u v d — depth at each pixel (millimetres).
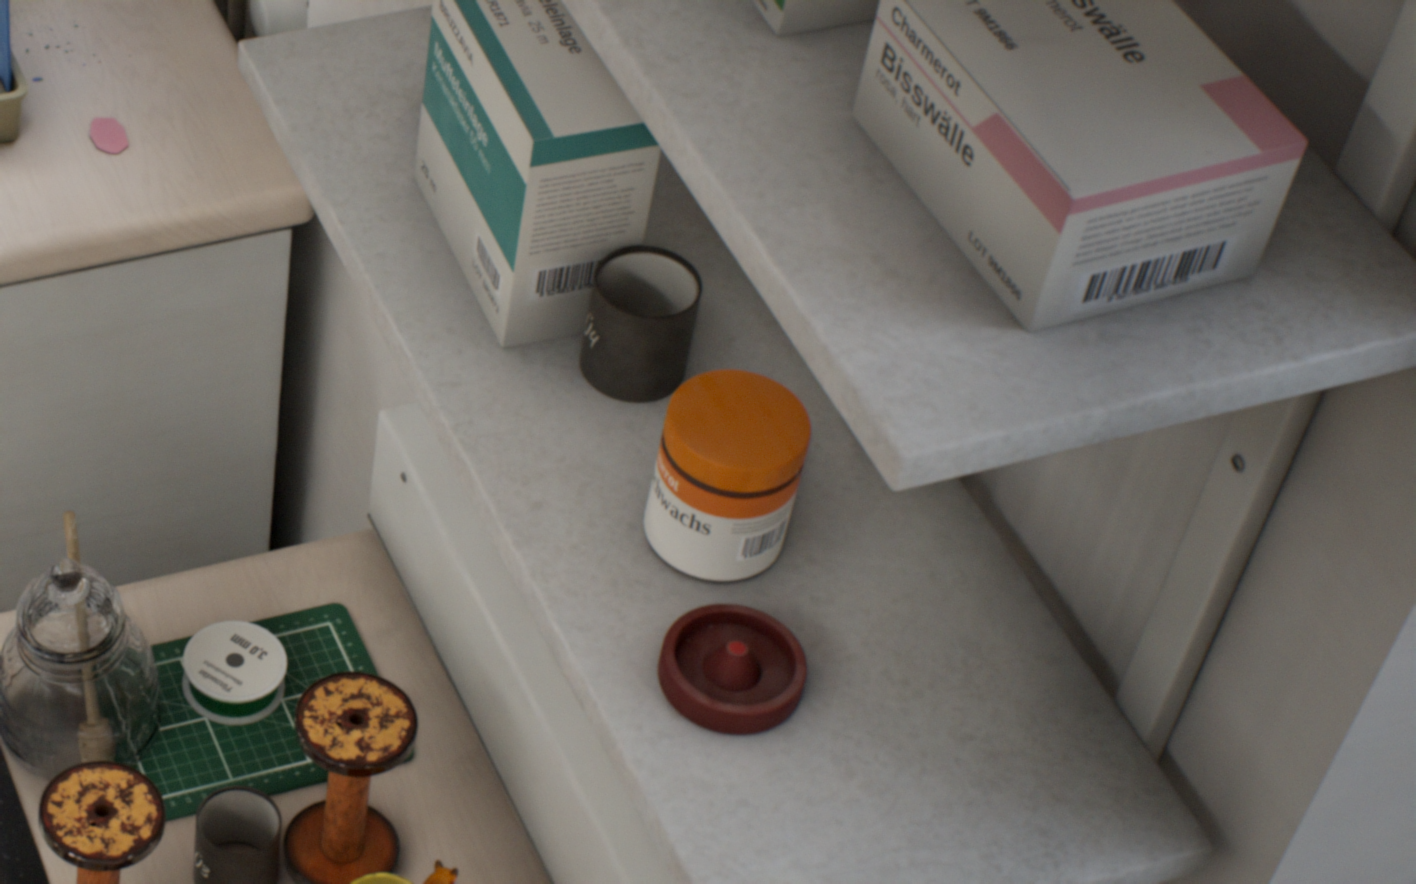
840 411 951
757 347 1379
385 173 1464
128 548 2387
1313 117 1041
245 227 2156
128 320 2195
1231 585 1146
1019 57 959
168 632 1828
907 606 1267
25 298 2145
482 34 1334
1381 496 1049
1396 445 1035
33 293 2144
